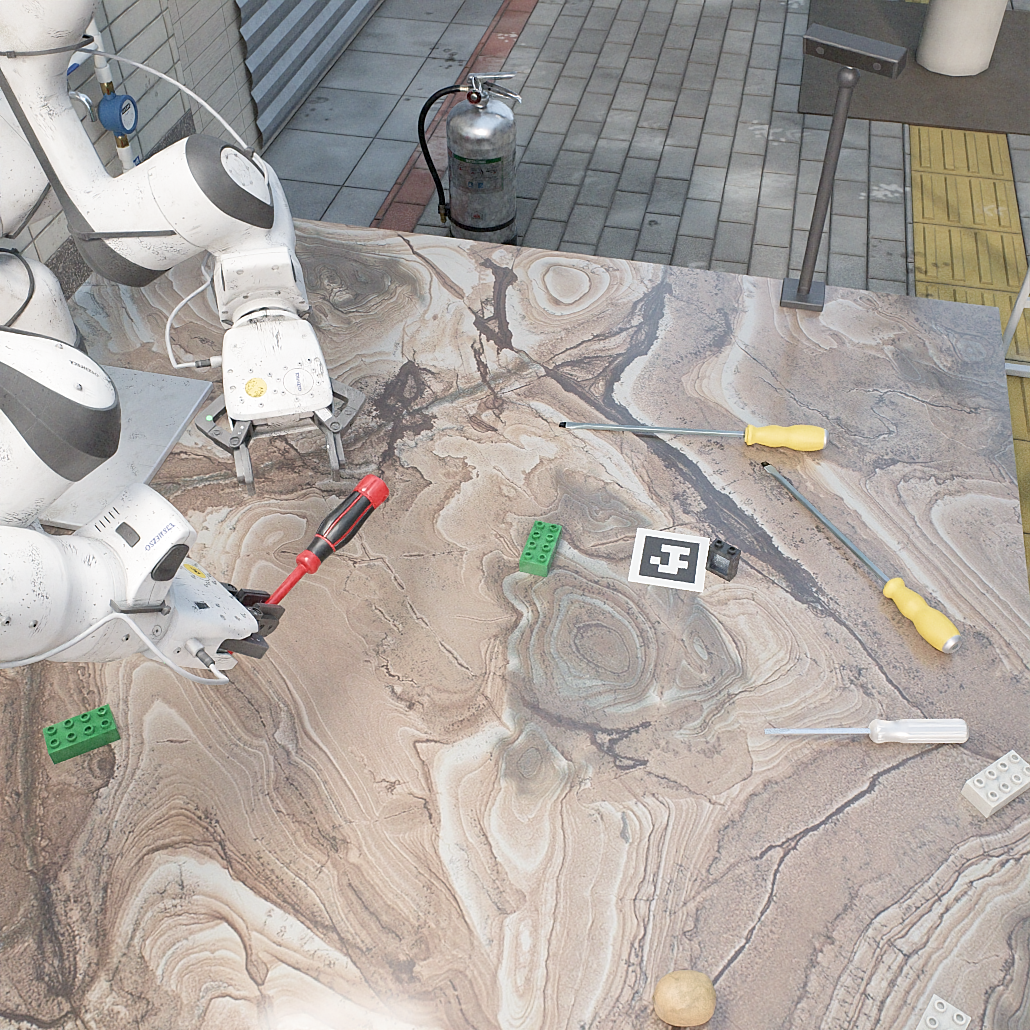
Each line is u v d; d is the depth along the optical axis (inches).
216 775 42.06
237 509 51.91
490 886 38.93
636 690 44.70
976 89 148.01
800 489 52.69
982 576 48.85
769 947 37.39
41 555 28.35
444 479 53.26
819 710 43.99
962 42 147.65
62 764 42.42
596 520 51.32
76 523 50.64
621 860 39.59
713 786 41.65
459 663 45.67
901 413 56.50
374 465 53.97
